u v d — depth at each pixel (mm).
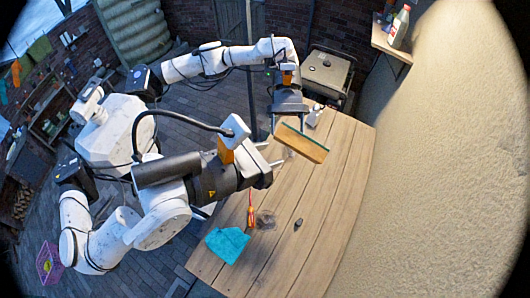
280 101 479
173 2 2387
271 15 2037
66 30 1414
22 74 449
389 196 498
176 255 1358
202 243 650
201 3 2255
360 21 1527
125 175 510
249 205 731
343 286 459
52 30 1138
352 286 410
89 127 400
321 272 580
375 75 1496
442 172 271
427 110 410
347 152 847
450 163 250
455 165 230
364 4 1329
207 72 571
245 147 348
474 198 151
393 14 778
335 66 1374
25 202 1280
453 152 247
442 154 288
